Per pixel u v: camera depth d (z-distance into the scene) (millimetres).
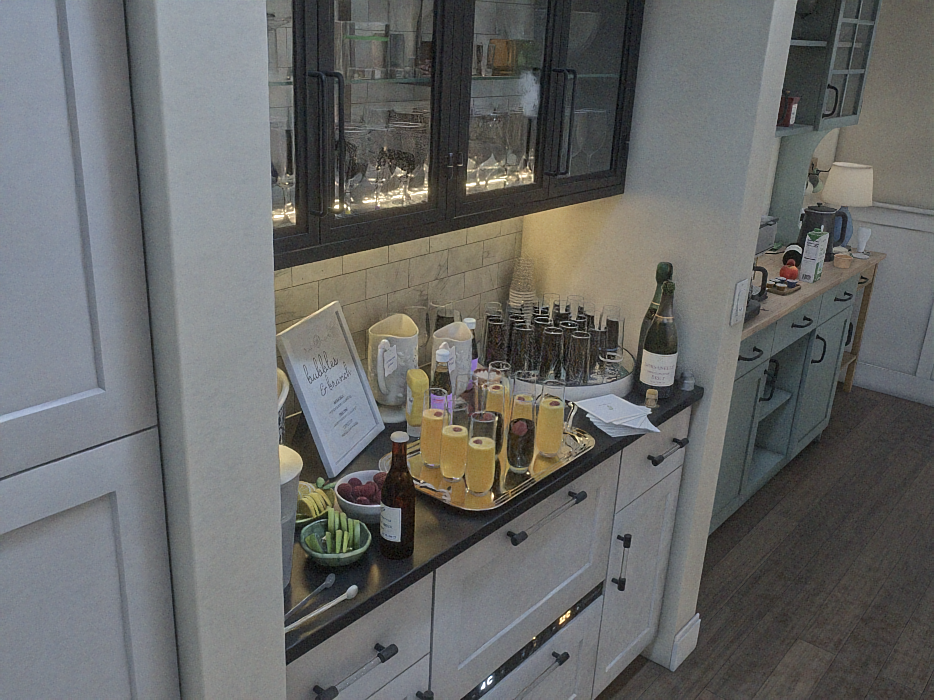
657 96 2248
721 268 2252
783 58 2136
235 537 1139
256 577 1188
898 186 4573
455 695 1794
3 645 983
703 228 2256
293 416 2073
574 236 2509
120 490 1042
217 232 996
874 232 4699
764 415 3522
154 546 1102
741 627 2881
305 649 1347
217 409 1061
